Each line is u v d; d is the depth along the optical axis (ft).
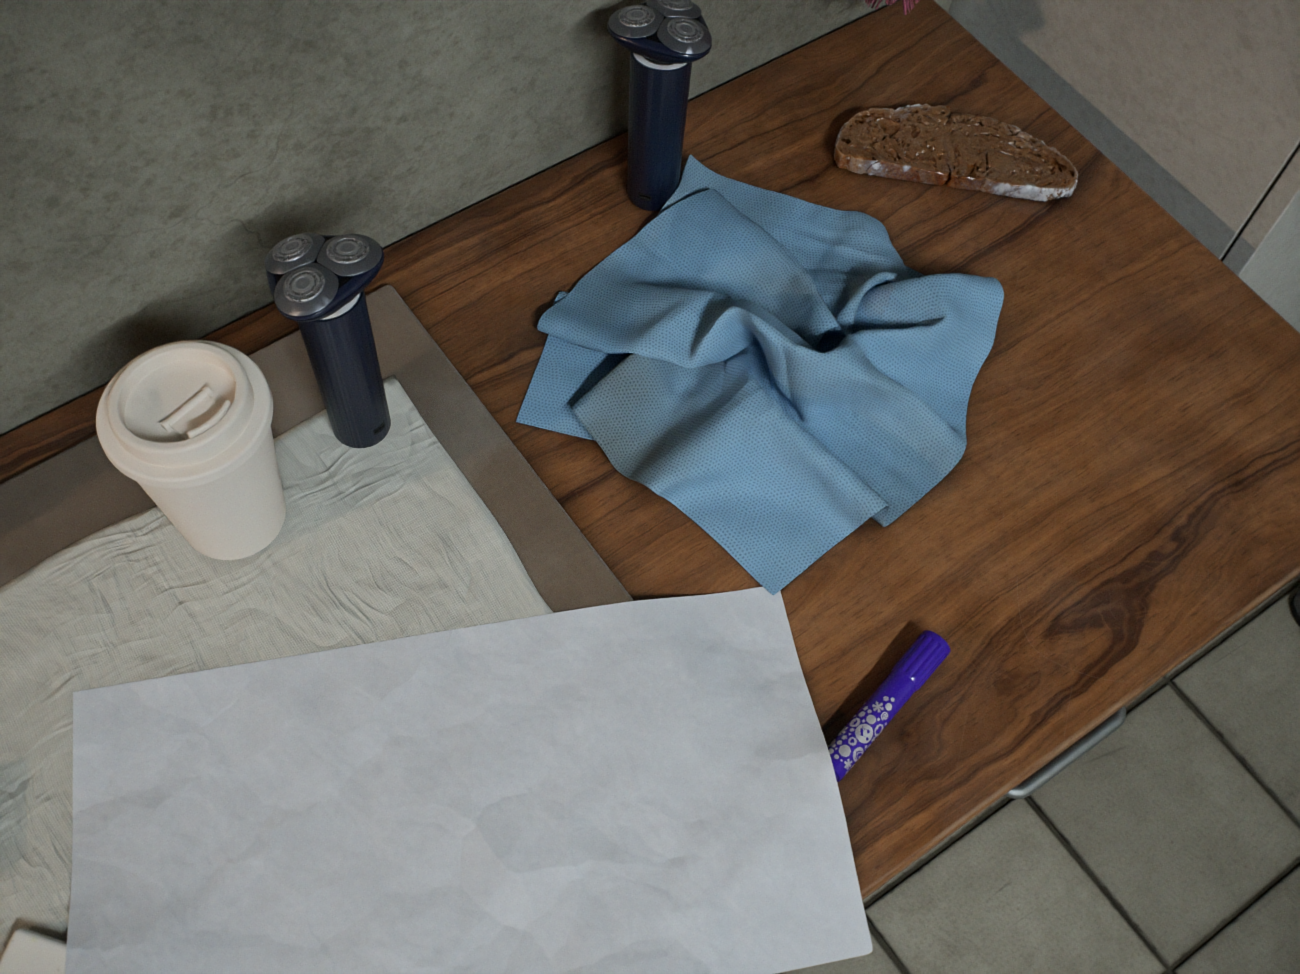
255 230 2.716
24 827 2.297
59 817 2.308
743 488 2.691
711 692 2.467
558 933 2.245
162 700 2.414
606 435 2.717
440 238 2.992
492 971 2.212
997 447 2.779
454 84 2.730
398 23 2.511
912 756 2.450
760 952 2.267
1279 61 2.839
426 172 2.891
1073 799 4.979
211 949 2.202
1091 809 4.963
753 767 2.394
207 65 2.324
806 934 2.289
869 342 2.738
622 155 3.131
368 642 2.485
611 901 2.274
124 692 2.419
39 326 2.566
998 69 3.316
